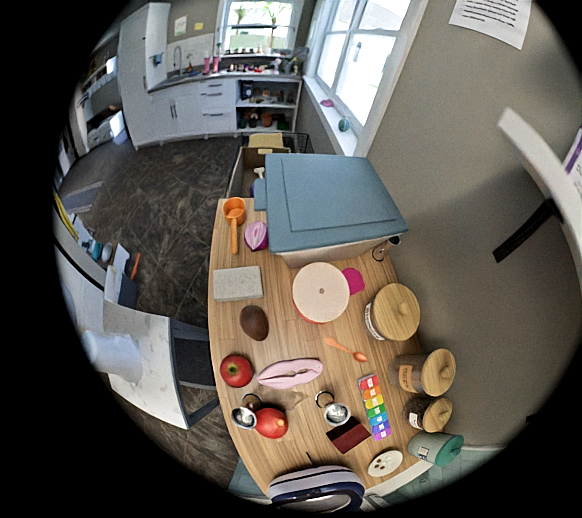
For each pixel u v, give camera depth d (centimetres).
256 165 95.1
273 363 27.1
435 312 34.0
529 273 13.8
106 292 33.3
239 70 158.1
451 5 16.3
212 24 114.0
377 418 20.4
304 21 158.9
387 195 40.4
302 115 189.7
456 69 24.1
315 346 32.0
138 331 20.8
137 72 70.8
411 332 30.5
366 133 60.8
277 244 25.4
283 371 25.5
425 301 37.6
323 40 135.2
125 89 71.1
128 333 17.3
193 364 49.8
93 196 67.3
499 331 16.9
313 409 22.0
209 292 31.8
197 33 112.6
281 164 37.1
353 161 44.8
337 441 14.7
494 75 16.2
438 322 32.5
